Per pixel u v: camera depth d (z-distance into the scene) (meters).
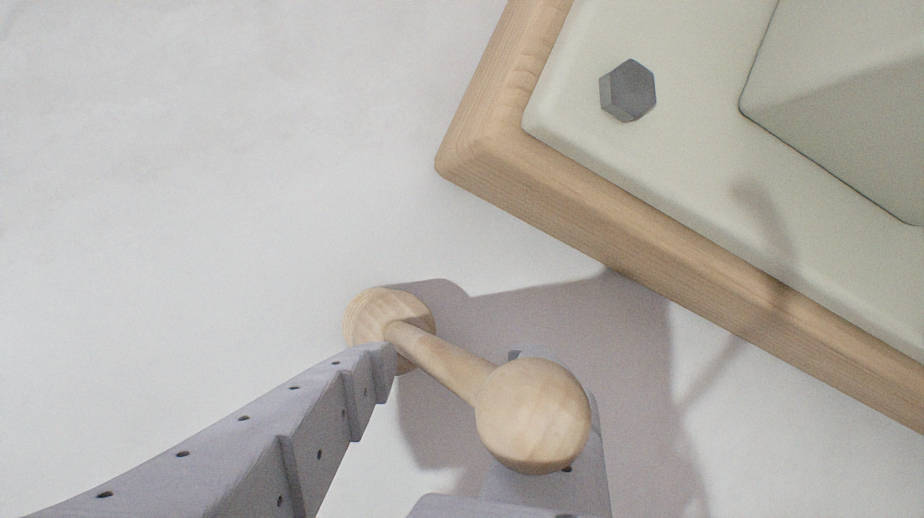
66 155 0.141
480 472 0.172
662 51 0.124
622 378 0.186
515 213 0.167
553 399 0.058
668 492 0.191
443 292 0.169
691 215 0.129
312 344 0.158
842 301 0.141
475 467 0.171
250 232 0.154
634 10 0.122
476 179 0.152
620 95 0.116
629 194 0.135
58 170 0.141
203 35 0.150
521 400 0.058
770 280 0.147
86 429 0.142
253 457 0.075
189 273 0.149
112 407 0.144
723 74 0.129
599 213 0.136
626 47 0.121
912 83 0.098
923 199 0.129
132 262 0.145
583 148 0.121
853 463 0.214
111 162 0.144
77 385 0.142
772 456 0.203
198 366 0.150
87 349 0.142
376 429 0.163
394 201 0.165
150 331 0.146
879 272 0.142
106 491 0.069
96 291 0.143
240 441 0.079
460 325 0.170
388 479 0.164
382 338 0.137
